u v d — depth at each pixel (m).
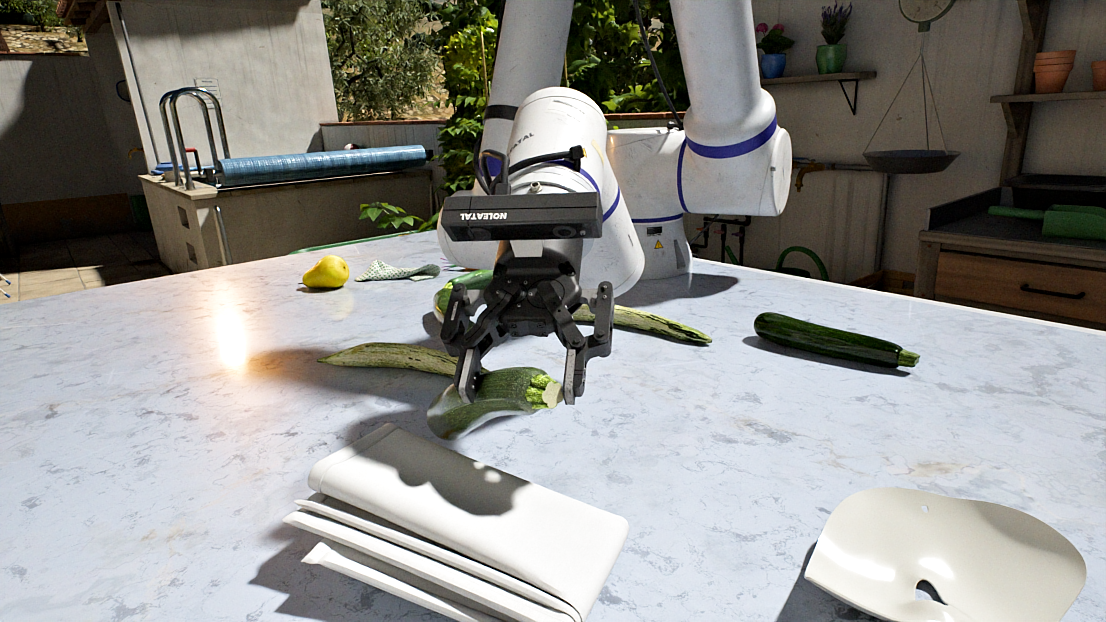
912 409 0.695
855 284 2.252
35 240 7.299
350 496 0.473
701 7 0.919
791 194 2.676
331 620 0.442
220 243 4.072
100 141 7.493
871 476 0.577
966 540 0.465
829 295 1.101
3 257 6.554
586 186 0.572
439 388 0.803
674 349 0.893
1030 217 1.618
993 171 2.100
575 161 0.570
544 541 0.458
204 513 0.570
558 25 0.787
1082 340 0.860
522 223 0.484
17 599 0.479
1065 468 0.578
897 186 2.341
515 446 0.656
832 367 0.811
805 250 2.303
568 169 0.568
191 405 0.790
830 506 0.538
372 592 0.466
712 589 0.453
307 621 0.442
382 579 0.432
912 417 0.678
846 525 0.479
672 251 1.260
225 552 0.517
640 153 1.205
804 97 2.540
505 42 0.784
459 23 5.839
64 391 0.851
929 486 0.559
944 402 0.707
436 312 1.015
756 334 0.936
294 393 0.809
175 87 5.859
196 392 0.827
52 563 0.516
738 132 1.050
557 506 0.495
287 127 6.525
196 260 4.679
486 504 0.487
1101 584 0.444
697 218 3.091
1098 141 1.883
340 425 0.719
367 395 0.793
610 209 0.663
